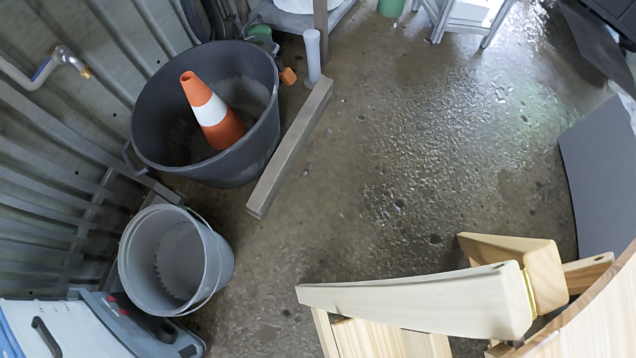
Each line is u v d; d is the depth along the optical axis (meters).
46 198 0.441
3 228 0.310
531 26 1.194
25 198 0.371
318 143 0.886
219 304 0.702
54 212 0.433
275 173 0.743
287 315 0.689
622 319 0.094
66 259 0.509
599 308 0.103
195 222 0.533
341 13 0.904
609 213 0.536
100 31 0.426
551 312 0.499
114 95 0.570
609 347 0.089
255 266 0.744
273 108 0.626
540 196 0.779
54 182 0.465
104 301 0.449
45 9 0.259
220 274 0.566
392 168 0.844
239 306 0.700
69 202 0.478
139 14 0.510
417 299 0.219
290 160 0.792
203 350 0.559
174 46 0.696
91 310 0.396
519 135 0.878
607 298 0.104
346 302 0.377
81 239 0.544
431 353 0.198
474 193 0.799
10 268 0.303
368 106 0.936
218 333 0.668
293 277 0.731
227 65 0.777
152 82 0.656
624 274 0.108
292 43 1.085
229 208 0.814
